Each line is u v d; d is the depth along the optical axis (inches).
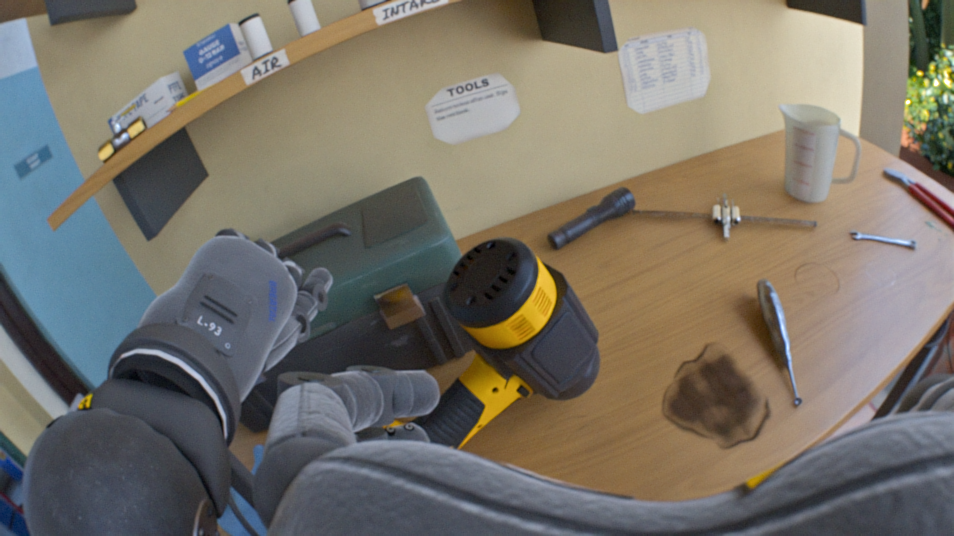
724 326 18.18
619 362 18.60
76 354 36.52
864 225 19.59
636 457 14.72
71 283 39.03
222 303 6.94
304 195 26.14
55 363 32.72
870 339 14.12
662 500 12.97
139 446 3.03
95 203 48.08
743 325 17.81
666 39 25.47
